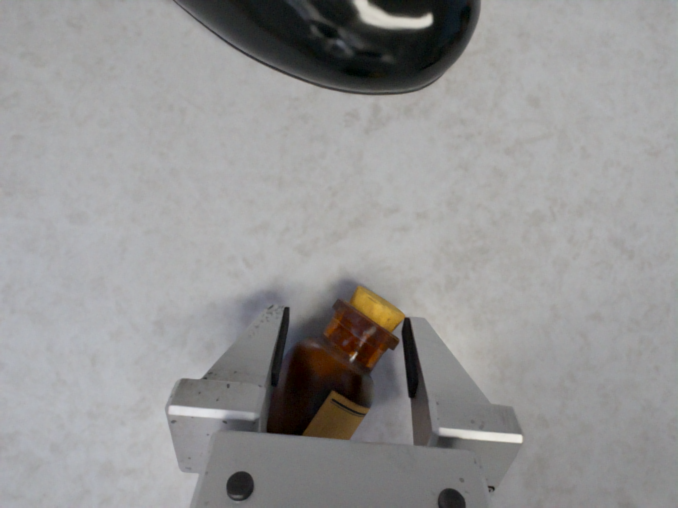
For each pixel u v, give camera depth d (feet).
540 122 0.661
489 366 0.644
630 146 0.669
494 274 0.649
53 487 0.597
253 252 0.625
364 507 0.315
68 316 0.605
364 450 0.351
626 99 0.671
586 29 0.670
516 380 0.646
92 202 0.612
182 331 0.615
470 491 0.331
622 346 0.659
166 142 0.622
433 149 0.648
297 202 0.632
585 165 0.664
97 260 0.610
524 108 0.660
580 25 0.670
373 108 0.644
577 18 0.670
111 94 0.618
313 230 0.632
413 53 0.556
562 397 0.650
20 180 0.606
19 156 0.607
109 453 0.603
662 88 0.676
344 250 0.634
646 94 0.674
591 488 0.649
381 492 0.325
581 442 0.650
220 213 0.624
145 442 0.607
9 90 0.609
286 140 0.633
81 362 0.604
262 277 0.625
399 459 0.347
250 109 0.631
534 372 0.648
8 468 0.594
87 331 0.606
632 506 0.652
